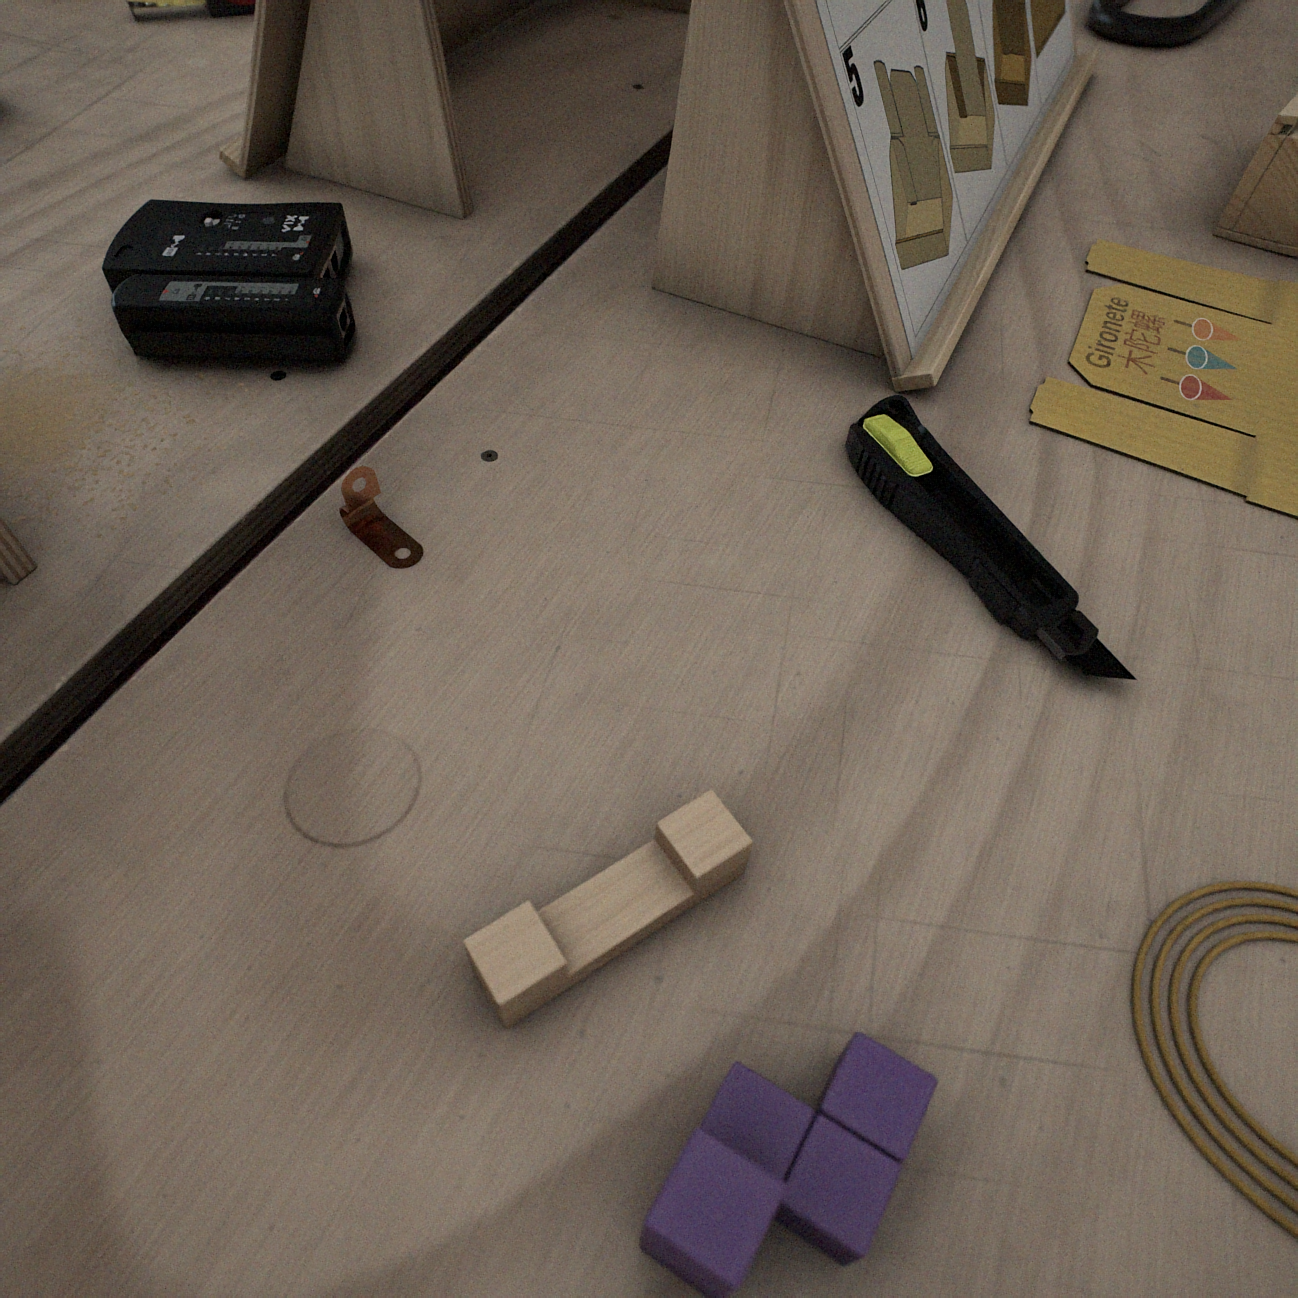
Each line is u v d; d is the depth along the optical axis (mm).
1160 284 525
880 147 421
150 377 453
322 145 558
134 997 274
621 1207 245
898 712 344
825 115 383
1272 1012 280
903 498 395
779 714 342
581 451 428
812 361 474
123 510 397
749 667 355
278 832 308
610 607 371
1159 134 648
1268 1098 266
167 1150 250
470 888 298
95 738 328
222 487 407
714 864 281
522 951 263
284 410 440
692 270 491
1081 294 519
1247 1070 270
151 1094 258
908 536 400
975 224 527
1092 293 517
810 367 471
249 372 457
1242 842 315
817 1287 235
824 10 374
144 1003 273
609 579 380
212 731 331
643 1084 264
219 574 397
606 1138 255
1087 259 539
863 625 369
